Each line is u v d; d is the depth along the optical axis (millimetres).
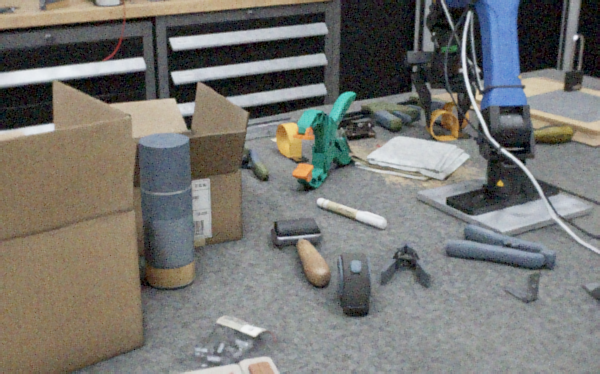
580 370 947
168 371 942
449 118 1876
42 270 883
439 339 1010
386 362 961
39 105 2514
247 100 2876
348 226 1337
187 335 1017
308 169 1462
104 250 922
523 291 1123
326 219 1364
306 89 3002
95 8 2517
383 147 1646
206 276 1167
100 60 2576
